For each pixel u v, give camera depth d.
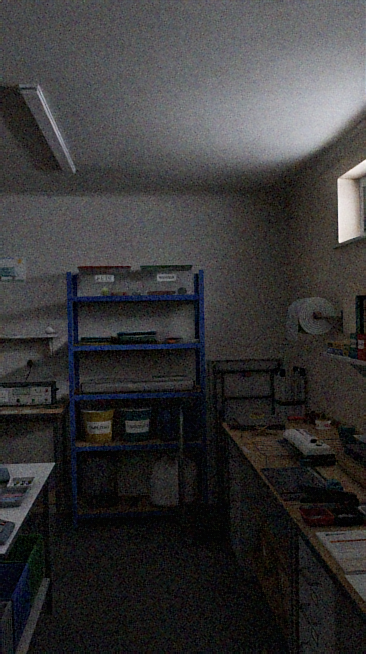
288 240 4.949
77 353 4.861
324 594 1.898
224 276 4.961
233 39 2.146
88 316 4.883
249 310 4.983
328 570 1.704
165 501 4.576
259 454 3.086
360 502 2.238
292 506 2.248
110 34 2.087
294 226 4.749
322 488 2.191
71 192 4.785
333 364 3.861
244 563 3.545
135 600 3.348
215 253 4.952
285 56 2.299
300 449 2.892
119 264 4.894
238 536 3.623
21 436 4.862
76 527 4.472
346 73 2.473
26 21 1.976
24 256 4.835
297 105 2.858
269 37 2.134
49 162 3.835
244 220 4.965
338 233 3.708
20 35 2.075
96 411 4.538
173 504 4.579
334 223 3.779
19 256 4.832
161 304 4.926
